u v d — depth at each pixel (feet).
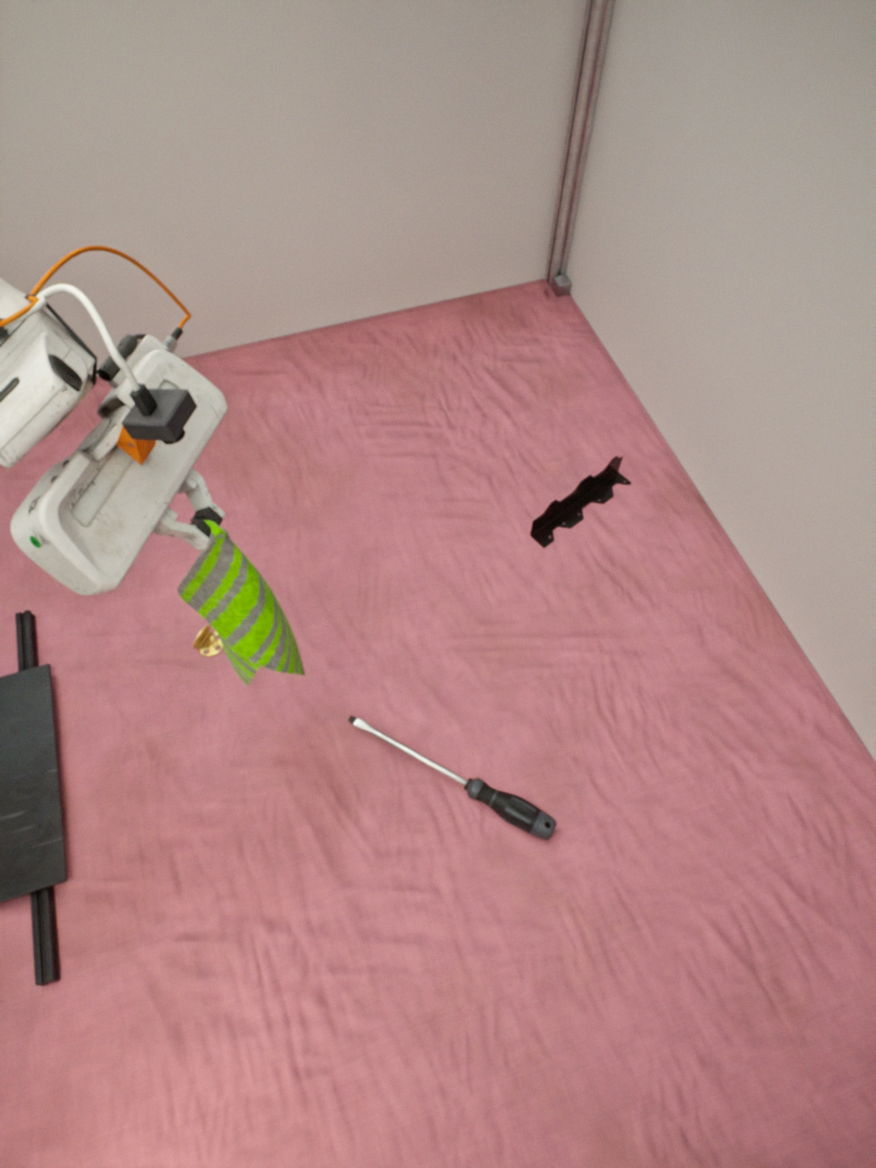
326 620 3.510
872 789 3.106
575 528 3.785
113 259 3.791
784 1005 2.702
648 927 2.834
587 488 3.835
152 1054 2.621
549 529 3.775
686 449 3.909
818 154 2.585
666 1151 2.484
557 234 4.435
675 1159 2.473
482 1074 2.593
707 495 3.838
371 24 3.293
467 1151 2.483
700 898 2.887
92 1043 2.638
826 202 2.609
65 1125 2.517
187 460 1.877
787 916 2.855
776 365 3.078
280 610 2.273
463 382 4.313
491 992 2.722
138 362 1.856
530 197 4.266
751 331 3.169
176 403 1.595
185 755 3.175
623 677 3.364
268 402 4.229
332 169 3.769
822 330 2.787
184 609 3.539
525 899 2.884
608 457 4.026
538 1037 2.650
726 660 3.408
